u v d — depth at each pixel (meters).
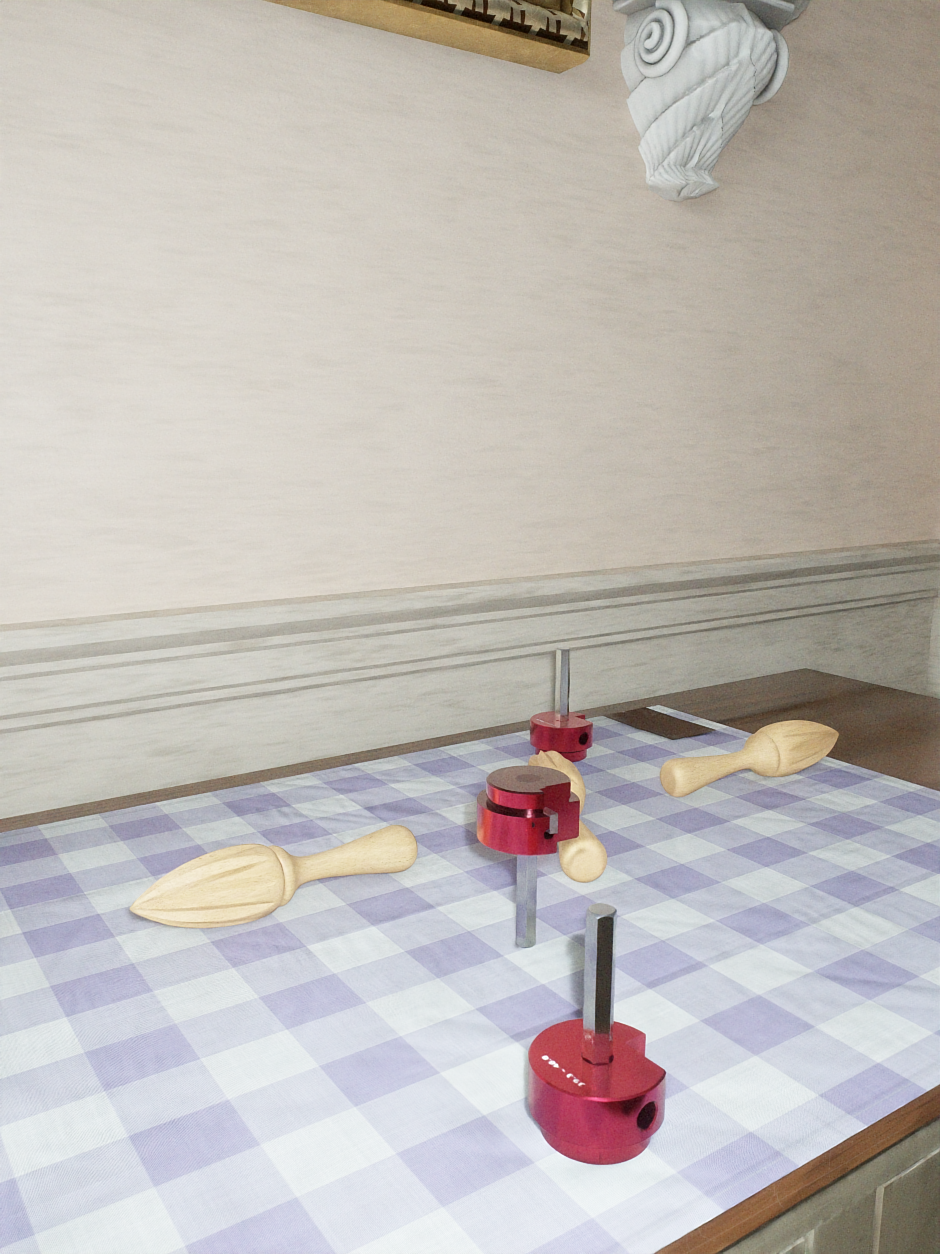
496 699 0.893
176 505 0.711
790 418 1.048
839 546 1.124
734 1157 0.351
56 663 0.665
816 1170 0.357
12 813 0.682
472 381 0.829
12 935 0.502
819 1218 0.421
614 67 0.858
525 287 0.843
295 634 0.757
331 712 0.805
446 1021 0.431
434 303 0.798
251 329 0.721
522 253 0.836
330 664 0.782
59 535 0.671
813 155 1.006
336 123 0.732
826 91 1.002
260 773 0.743
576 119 0.845
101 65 0.641
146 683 0.705
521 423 0.862
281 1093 0.384
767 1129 0.365
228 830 0.635
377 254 0.765
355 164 0.745
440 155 0.781
